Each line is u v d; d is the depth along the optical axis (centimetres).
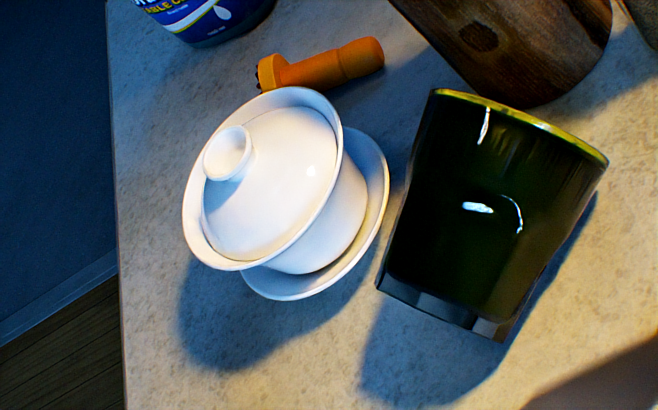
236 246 50.1
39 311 200.7
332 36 63.4
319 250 50.9
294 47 65.2
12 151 235.3
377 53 58.0
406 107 56.8
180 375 58.4
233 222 49.8
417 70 57.5
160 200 66.8
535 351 45.3
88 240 201.6
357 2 63.3
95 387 180.9
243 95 66.2
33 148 230.1
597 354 43.4
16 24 262.5
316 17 65.1
